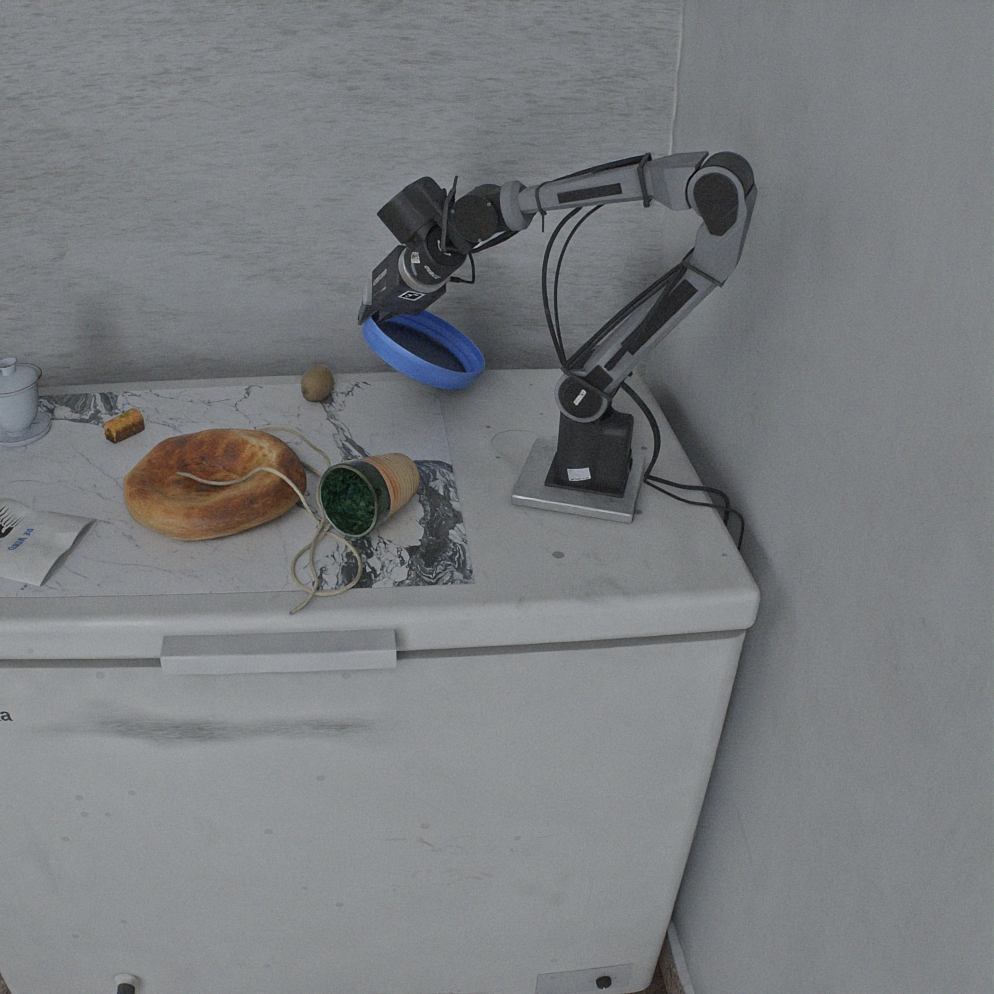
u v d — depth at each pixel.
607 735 1.211
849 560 1.016
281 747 1.156
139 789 1.168
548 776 1.235
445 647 1.105
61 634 1.032
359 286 1.578
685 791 1.286
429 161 1.491
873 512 0.962
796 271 1.112
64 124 1.376
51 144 1.388
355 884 1.303
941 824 0.824
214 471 1.251
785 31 1.075
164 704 1.103
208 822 1.210
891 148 0.877
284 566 1.127
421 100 1.441
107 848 1.219
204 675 1.088
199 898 1.288
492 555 1.164
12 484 1.239
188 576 1.103
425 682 1.130
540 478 1.279
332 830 1.241
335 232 1.528
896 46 0.842
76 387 1.470
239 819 1.212
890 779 0.922
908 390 0.886
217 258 1.522
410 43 1.394
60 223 1.453
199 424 1.384
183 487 1.206
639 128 1.502
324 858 1.268
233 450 1.252
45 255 1.475
